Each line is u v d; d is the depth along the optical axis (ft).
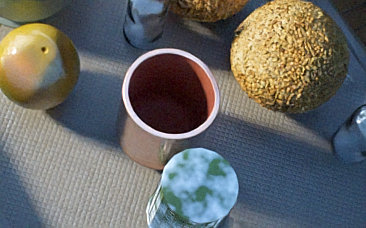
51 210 2.205
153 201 2.131
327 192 2.364
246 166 2.356
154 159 2.181
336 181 2.384
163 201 2.000
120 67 2.427
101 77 2.402
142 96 2.347
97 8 2.501
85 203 2.229
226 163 2.029
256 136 2.403
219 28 2.543
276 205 2.320
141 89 2.301
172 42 2.493
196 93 2.262
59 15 2.459
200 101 2.263
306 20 2.252
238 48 2.317
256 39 2.264
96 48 2.441
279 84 2.234
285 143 2.409
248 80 2.292
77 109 2.345
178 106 2.371
